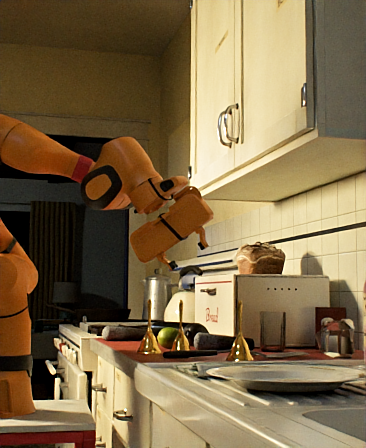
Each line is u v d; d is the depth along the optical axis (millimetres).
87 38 4274
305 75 1486
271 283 1916
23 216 9002
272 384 1025
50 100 4400
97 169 1598
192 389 1023
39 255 8908
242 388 1116
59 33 4196
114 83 4508
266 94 1736
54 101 4405
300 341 1919
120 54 4536
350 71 1496
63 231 8986
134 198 1575
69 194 9191
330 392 1075
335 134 1473
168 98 4321
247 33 1894
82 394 2295
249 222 2756
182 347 1641
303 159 1725
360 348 1859
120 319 3082
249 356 1531
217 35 2177
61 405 1845
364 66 1505
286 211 2389
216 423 865
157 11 3861
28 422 1596
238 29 1946
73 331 2641
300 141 1551
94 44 4375
